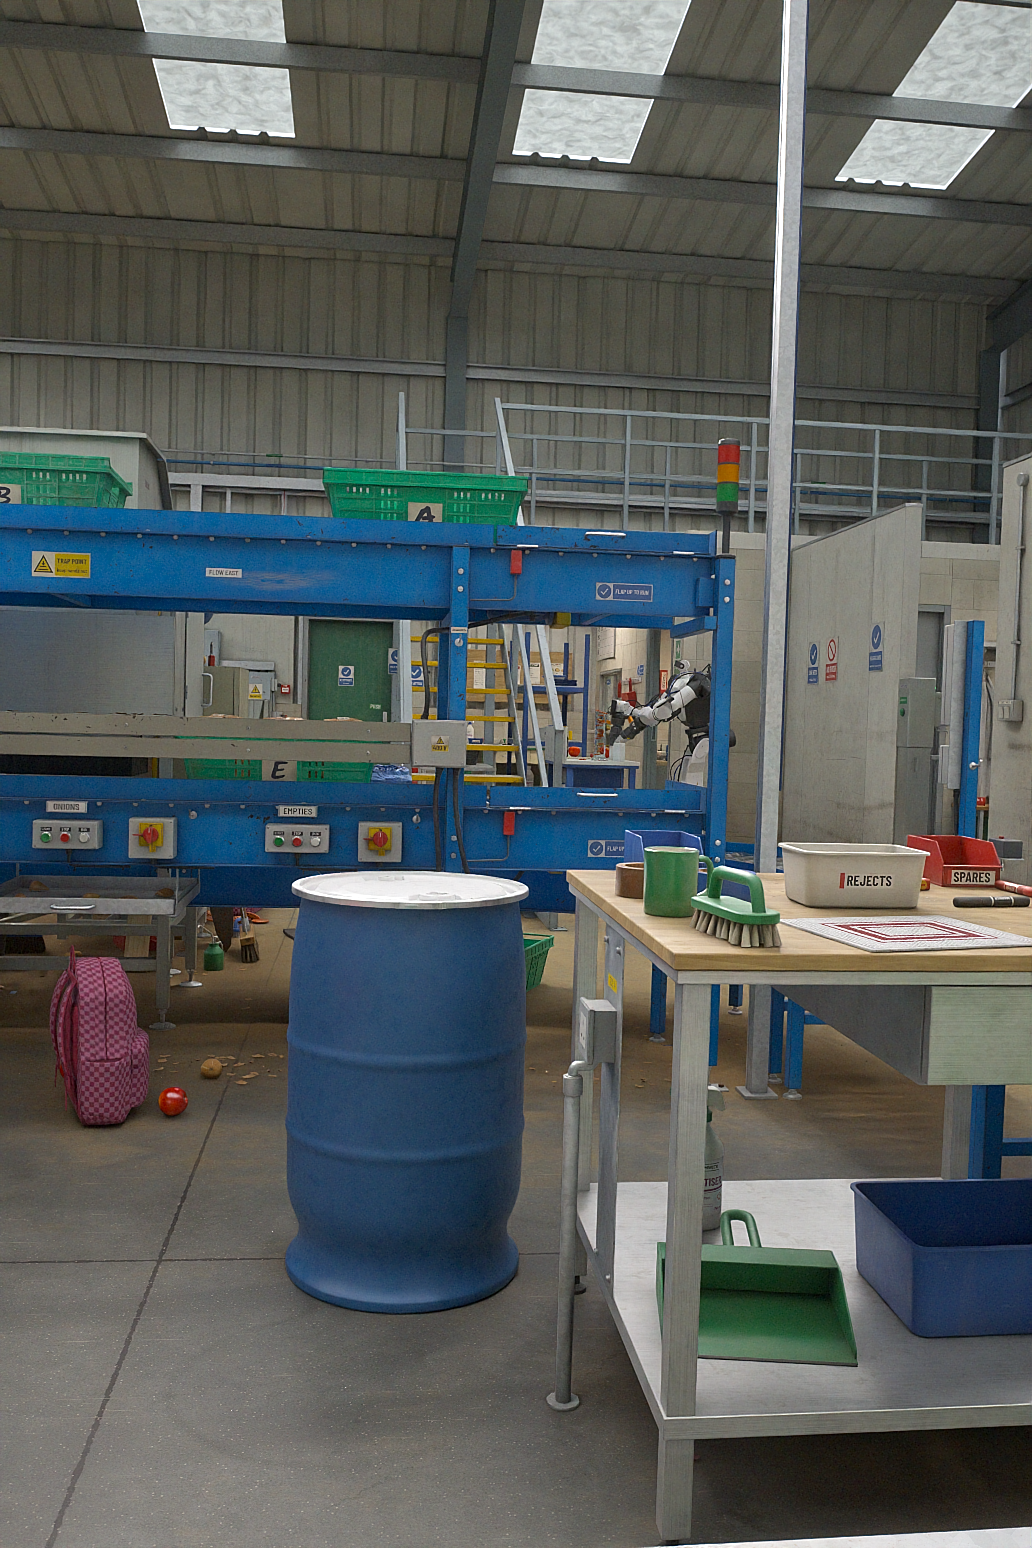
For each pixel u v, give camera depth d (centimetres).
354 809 367.2
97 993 326.4
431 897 231.4
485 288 1261.9
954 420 1323.4
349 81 959.0
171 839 355.0
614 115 1001.8
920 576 945.6
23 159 1069.8
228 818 363.3
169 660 423.8
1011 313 1273.6
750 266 1228.8
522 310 1265.0
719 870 170.8
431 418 1263.2
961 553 948.3
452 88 969.8
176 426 1235.6
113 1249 252.3
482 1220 234.0
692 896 184.6
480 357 1265.5
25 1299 229.5
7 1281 236.6
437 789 357.6
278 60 910.8
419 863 370.1
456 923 228.5
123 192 1121.8
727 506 365.8
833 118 999.1
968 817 400.0
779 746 365.2
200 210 1151.8
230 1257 250.3
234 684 507.9
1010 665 610.7
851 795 809.0
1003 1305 183.1
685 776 797.0
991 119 971.7
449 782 361.5
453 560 358.5
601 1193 202.4
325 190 1120.1
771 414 363.9
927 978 159.2
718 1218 221.3
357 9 880.4
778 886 223.6
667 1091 373.5
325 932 231.1
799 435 1302.9
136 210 1158.6
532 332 1270.0
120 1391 199.3
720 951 156.8
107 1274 241.0
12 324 1212.7
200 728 348.0
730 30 892.3
